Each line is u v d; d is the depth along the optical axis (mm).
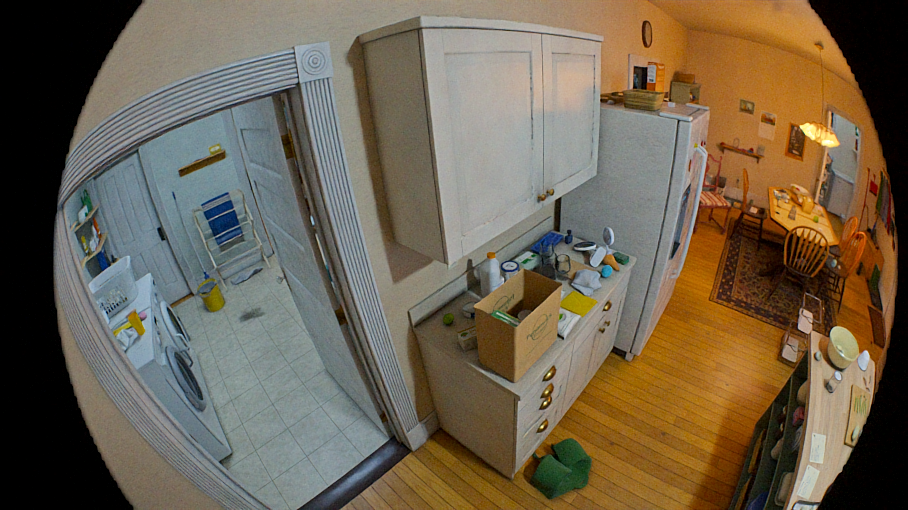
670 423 1932
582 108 1576
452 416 1864
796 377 1350
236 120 1494
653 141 1645
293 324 3054
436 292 1675
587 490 1654
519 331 1177
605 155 1879
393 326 1544
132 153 2508
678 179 1640
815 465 676
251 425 2075
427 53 845
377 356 1494
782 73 3389
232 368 2554
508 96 1150
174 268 3345
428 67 866
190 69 627
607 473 1724
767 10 1569
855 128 3341
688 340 2529
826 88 2832
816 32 1236
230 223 3661
